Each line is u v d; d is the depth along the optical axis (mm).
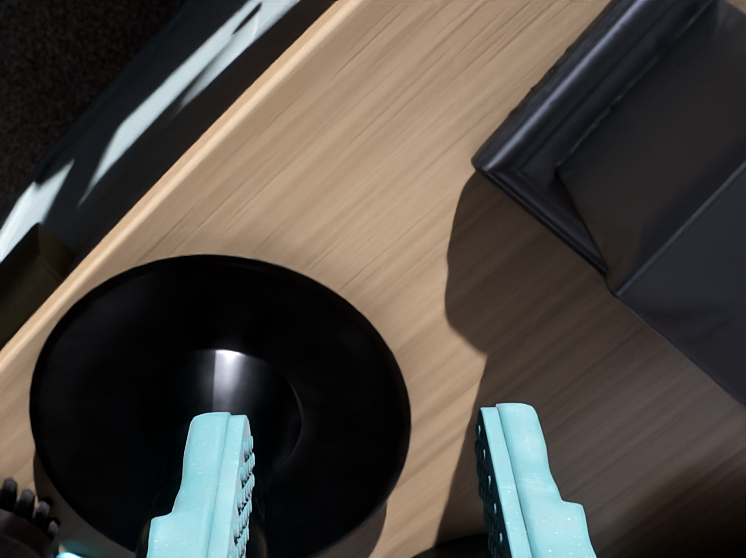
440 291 436
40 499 488
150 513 388
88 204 619
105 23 1135
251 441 214
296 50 381
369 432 466
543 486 189
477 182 409
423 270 430
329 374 451
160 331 437
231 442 203
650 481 497
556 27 374
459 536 511
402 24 372
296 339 441
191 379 437
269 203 410
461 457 484
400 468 471
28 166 1227
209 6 896
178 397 436
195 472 195
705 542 521
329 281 431
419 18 371
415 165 404
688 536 518
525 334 449
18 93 1175
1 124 1195
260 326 437
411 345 450
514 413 208
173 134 539
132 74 1023
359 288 433
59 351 432
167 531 180
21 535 461
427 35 375
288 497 489
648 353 457
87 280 425
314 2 479
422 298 437
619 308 443
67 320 422
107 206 555
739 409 476
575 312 444
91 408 457
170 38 973
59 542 503
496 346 452
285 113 389
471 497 498
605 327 448
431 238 422
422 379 460
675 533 517
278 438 448
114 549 507
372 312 440
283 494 489
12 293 524
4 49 1144
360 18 370
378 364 441
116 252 419
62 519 495
